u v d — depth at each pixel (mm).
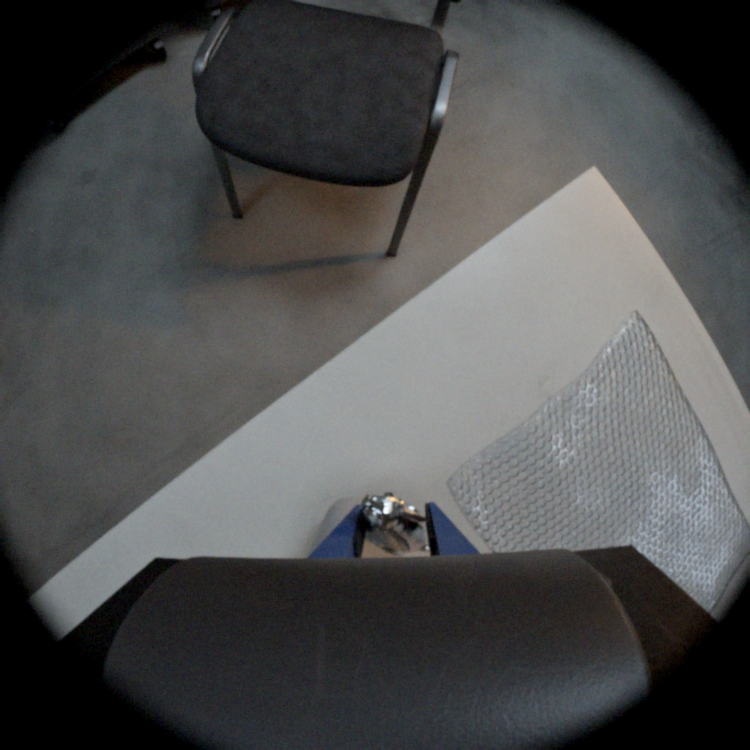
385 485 365
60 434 1030
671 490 404
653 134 1332
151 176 1095
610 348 401
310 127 699
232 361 1104
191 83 1120
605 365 399
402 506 144
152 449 1064
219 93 658
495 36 1265
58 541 1012
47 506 1013
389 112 695
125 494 1048
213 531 343
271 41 676
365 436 365
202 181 1114
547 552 51
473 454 377
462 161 1219
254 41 668
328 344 1140
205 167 1117
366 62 702
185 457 1075
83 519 1027
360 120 699
